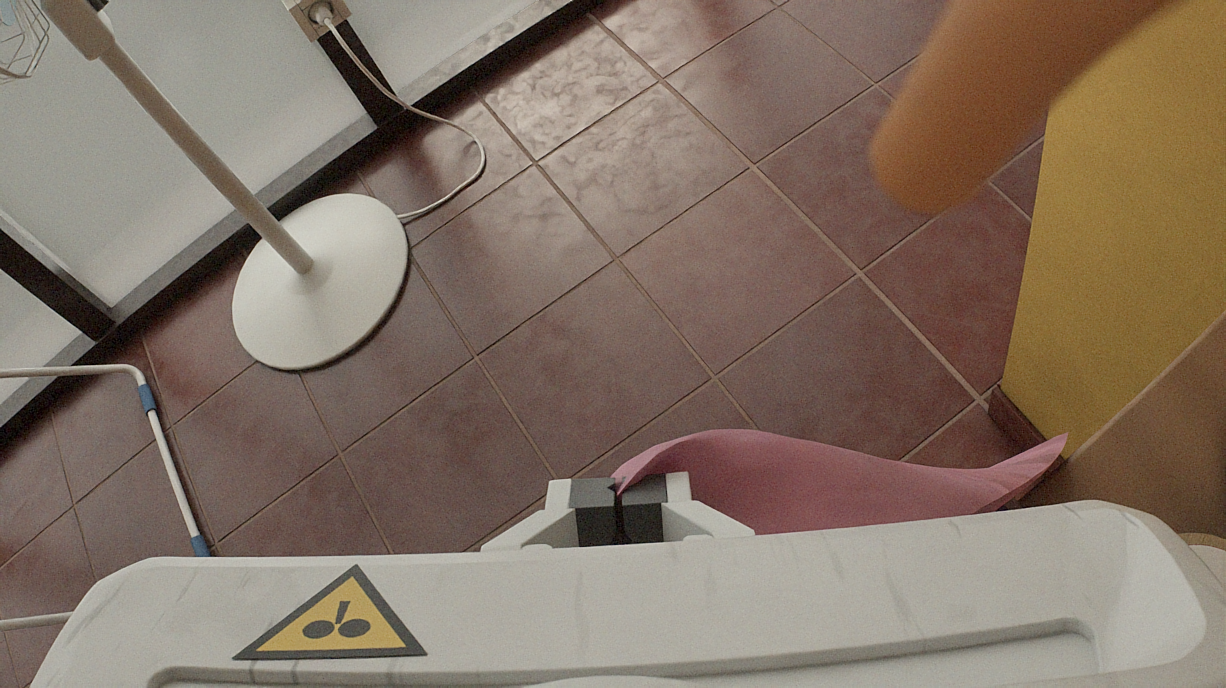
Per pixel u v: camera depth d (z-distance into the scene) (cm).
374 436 146.0
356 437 146.8
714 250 145.4
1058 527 16.0
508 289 151.7
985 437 122.0
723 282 142.6
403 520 138.4
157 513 150.5
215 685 13.9
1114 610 13.4
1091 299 83.0
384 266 158.0
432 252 159.1
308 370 155.0
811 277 139.2
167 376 163.2
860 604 14.6
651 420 135.7
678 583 15.7
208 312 167.2
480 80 174.9
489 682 13.9
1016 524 16.3
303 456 147.8
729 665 13.7
